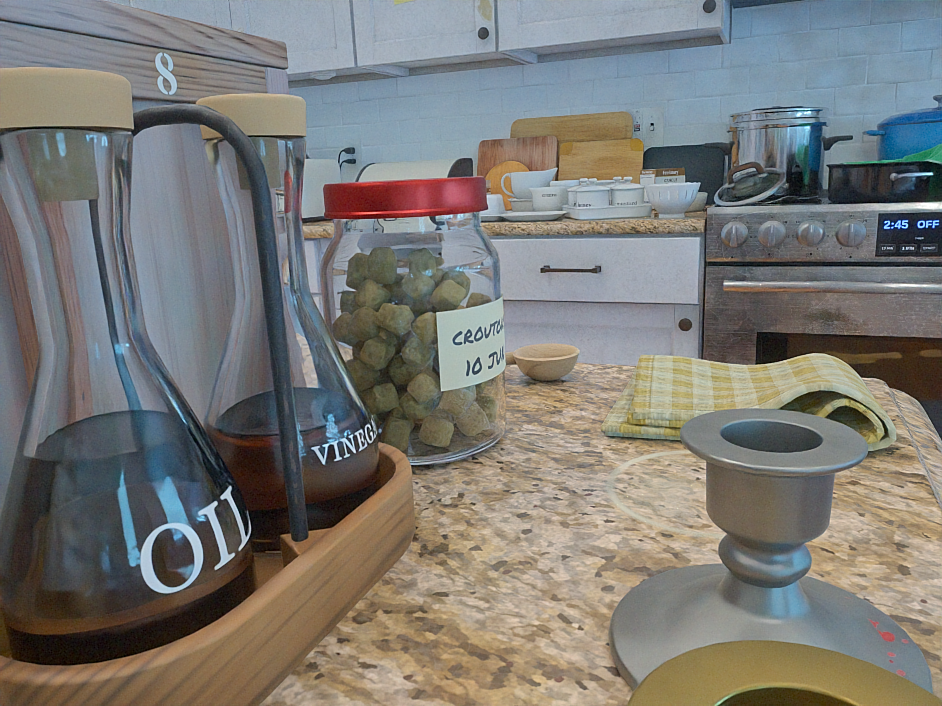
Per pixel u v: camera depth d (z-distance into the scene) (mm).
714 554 250
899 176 1566
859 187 1623
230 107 220
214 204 346
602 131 2324
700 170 2255
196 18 2450
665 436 355
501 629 215
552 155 2363
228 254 358
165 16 298
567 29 2020
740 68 2170
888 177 1589
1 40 237
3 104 157
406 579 244
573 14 2011
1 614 199
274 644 192
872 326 1609
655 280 1747
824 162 1958
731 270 1689
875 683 97
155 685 167
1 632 199
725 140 2231
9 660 169
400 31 2202
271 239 201
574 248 1800
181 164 318
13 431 263
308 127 2744
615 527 272
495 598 231
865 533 260
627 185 1856
